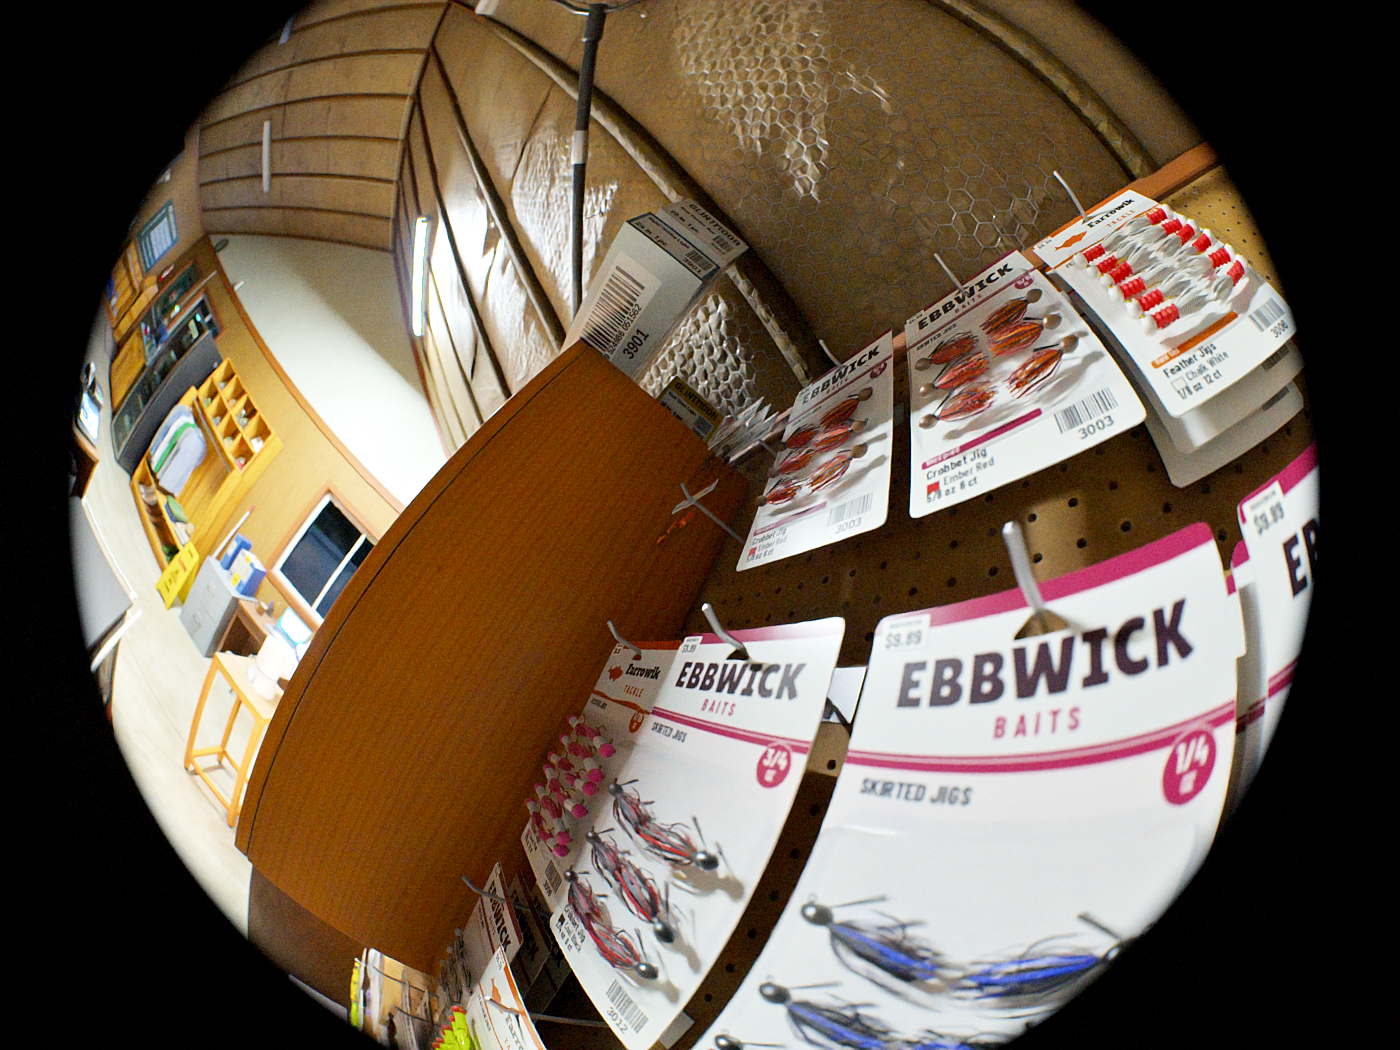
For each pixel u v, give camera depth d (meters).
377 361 3.147
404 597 0.269
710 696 0.165
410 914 0.137
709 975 0.089
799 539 0.217
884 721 0.095
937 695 0.086
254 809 0.090
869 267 0.411
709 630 0.357
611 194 0.661
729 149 0.451
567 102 0.619
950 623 0.097
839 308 0.468
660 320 0.393
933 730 0.080
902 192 0.329
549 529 0.363
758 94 0.364
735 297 0.585
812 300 0.495
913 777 0.074
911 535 0.226
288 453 2.373
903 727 0.088
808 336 0.522
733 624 0.332
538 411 0.394
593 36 0.327
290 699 0.173
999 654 0.077
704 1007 0.069
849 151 0.341
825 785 0.153
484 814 0.234
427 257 1.999
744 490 0.514
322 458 2.603
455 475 0.328
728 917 0.072
